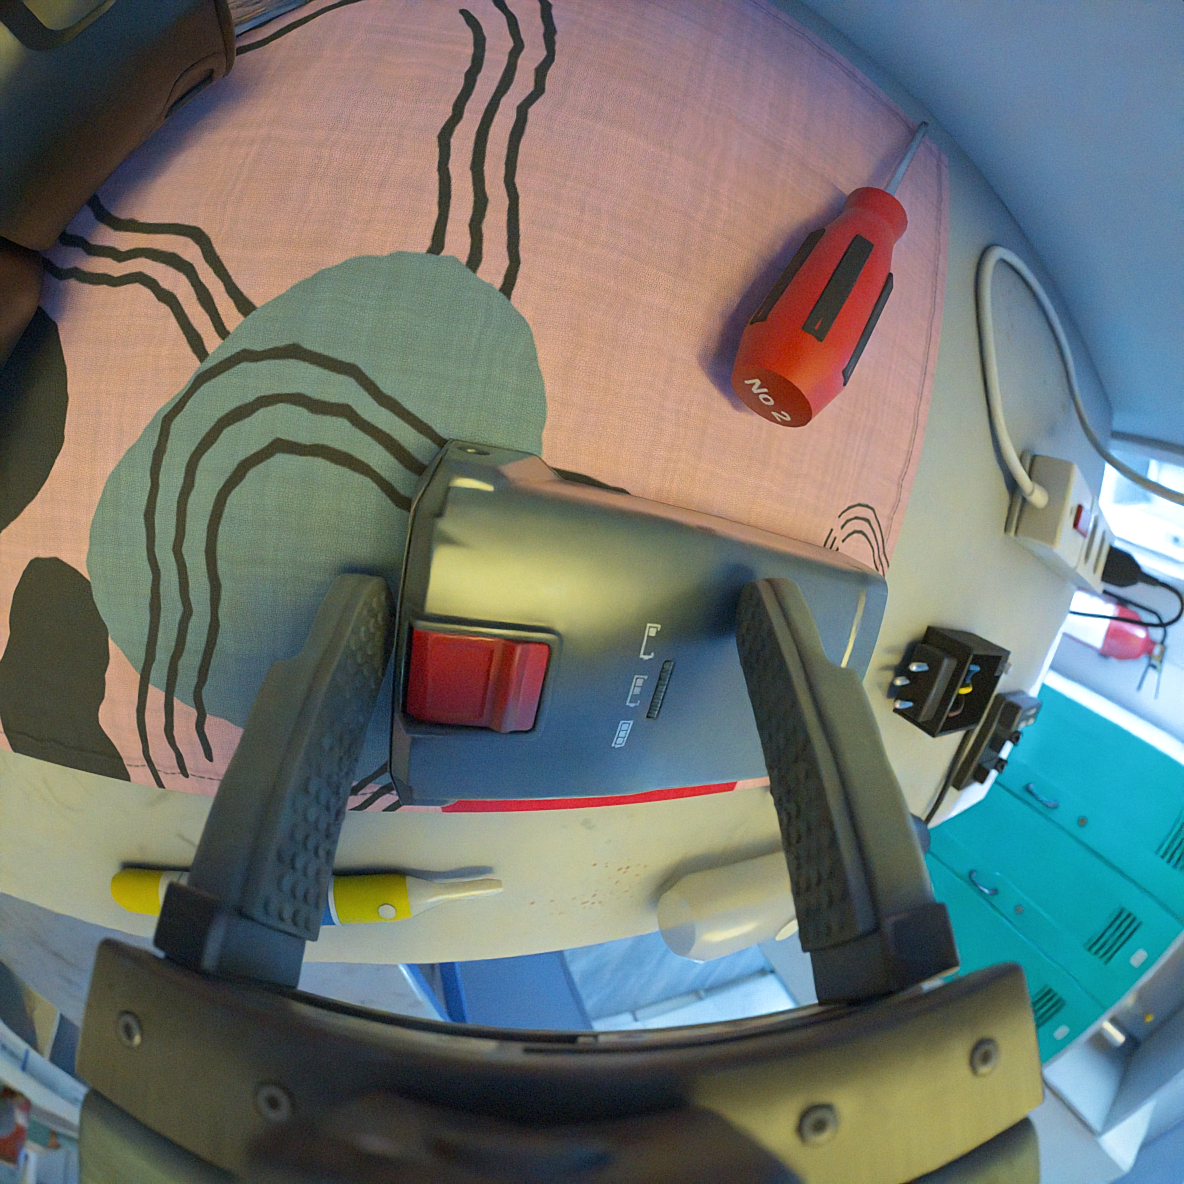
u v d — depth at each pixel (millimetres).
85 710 87
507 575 88
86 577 79
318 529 101
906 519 172
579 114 82
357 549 106
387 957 161
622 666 102
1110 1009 385
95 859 100
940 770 286
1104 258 120
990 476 190
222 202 63
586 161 89
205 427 83
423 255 87
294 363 86
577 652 97
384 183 77
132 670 92
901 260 128
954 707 235
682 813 183
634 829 176
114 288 60
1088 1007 438
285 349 84
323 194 72
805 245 100
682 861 197
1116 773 611
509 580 89
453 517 83
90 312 59
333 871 137
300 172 68
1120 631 784
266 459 91
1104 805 620
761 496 140
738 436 131
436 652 87
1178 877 374
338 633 82
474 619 88
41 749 82
